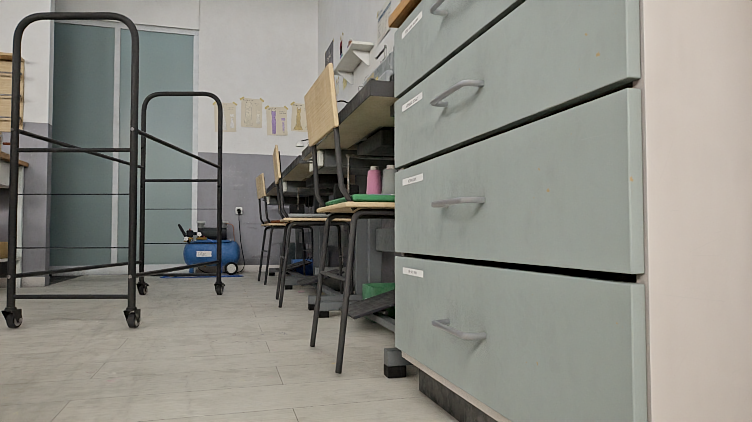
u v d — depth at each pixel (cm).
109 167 513.0
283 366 151.6
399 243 124.8
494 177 81.4
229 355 165.6
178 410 113.6
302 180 345.5
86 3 507.8
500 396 79.1
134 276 212.4
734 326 56.8
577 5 62.6
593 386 59.3
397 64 127.4
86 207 506.5
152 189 522.7
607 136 57.5
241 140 544.9
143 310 265.5
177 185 529.0
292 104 560.1
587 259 60.5
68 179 503.2
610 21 57.2
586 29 61.0
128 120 519.0
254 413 111.6
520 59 74.5
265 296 325.7
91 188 508.2
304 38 566.1
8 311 211.3
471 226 88.8
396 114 127.8
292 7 563.8
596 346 58.9
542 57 69.4
